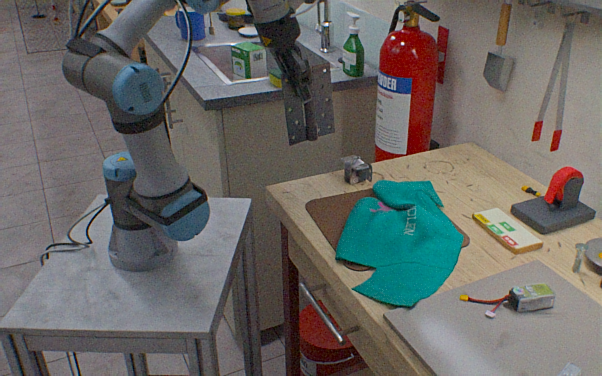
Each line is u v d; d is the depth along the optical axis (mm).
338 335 988
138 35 989
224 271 1164
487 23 1356
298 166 1767
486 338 847
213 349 1071
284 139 1703
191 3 963
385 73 1457
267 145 1685
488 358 814
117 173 1076
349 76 1737
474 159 1376
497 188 1258
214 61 1969
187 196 1024
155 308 1067
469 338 845
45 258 2434
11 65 4479
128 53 979
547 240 1092
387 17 1720
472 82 1445
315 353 1756
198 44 1960
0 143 3334
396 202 1116
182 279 1140
